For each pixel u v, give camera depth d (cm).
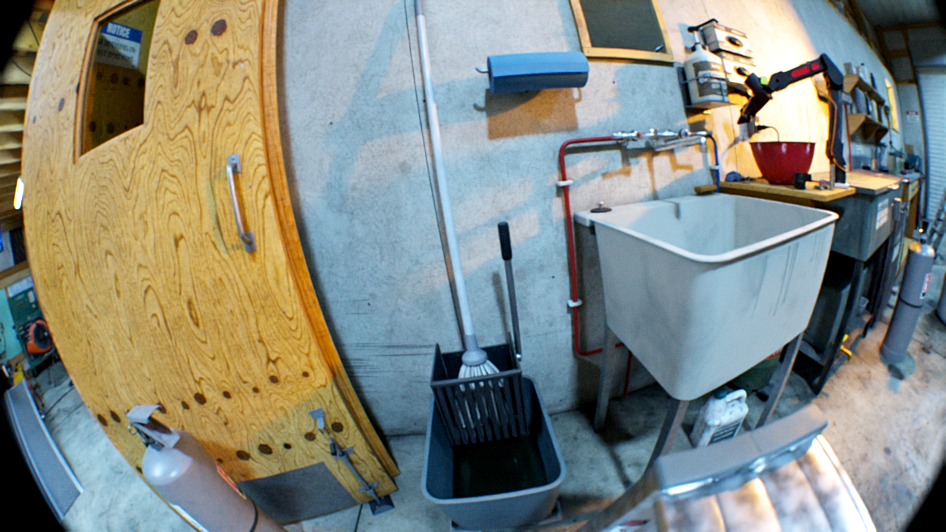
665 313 47.8
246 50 43.3
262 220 52.9
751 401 76.9
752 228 70.3
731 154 88.4
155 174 36.0
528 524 61.3
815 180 61.9
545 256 91.8
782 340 44.4
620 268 65.0
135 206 33.4
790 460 10.9
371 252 87.6
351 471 67.8
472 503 48.6
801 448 11.1
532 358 100.2
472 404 67.7
